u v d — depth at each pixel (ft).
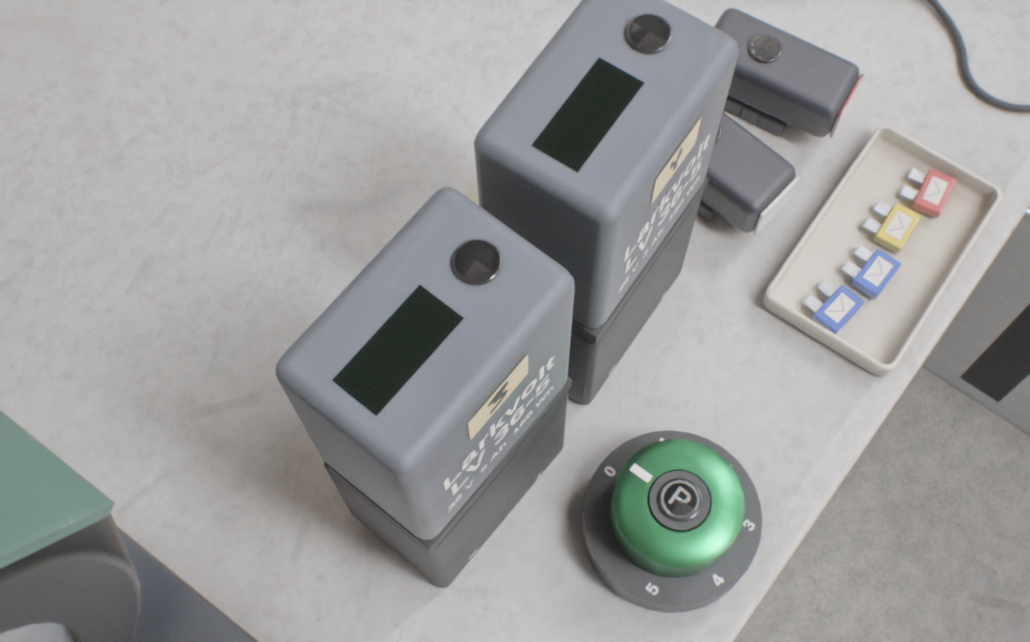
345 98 1.865
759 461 1.659
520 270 1.151
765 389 1.695
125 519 1.636
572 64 1.231
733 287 1.750
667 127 1.206
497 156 1.202
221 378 1.706
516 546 1.620
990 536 4.596
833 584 4.536
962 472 4.684
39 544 0.925
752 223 1.705
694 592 1.544
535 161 1.192
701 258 1.767
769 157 1.698
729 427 1.676
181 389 1.700
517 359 1.145
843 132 1.839
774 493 1.643
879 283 1.718
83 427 1.682
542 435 1.476
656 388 1.697
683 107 1.214
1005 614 4.493
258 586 1.603
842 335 1.716
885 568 4.556
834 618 4.492
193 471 1.659
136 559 1.577
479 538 1.557
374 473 1.174
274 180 1.816
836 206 1.787
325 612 1.591
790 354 1.713
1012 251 3.901
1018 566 4.555
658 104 1.214
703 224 1.786
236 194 1.808
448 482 1.220
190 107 1.861
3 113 1.859
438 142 1.837
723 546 1.490
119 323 1.736
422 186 1.811
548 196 1.198
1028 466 4.691
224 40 1.903
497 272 1.146
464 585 1.602
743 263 1.763
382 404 1.104
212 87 1.873
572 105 1.213
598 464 1.659
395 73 1.880
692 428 1.676
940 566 4.557
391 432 1.095
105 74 1.883
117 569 1.126
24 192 1.811
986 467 4.690
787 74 1.746
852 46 1.893
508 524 1.630
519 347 1.133
